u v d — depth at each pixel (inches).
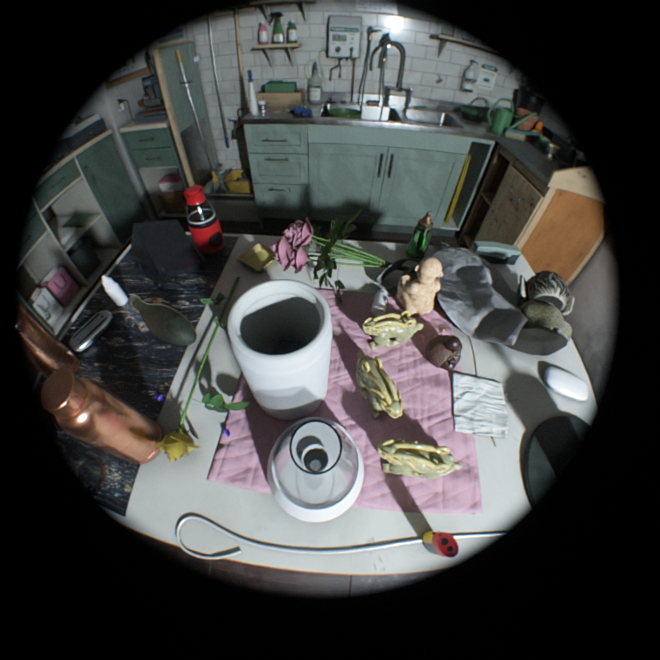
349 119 65.69
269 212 87.74
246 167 101.46
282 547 12.87
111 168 71.14
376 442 16.81
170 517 13.50
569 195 46.36
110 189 72.12
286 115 68.25
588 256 56.35
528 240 55.86
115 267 28.05
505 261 28.78
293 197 83.29
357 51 67.59
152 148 73.99
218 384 19.41
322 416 17.96
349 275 27.38
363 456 16.24
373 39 67.44
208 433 17.04
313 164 74.63
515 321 19.51
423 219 26.02
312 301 14.44
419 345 21.79
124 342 21.57
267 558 12.44
